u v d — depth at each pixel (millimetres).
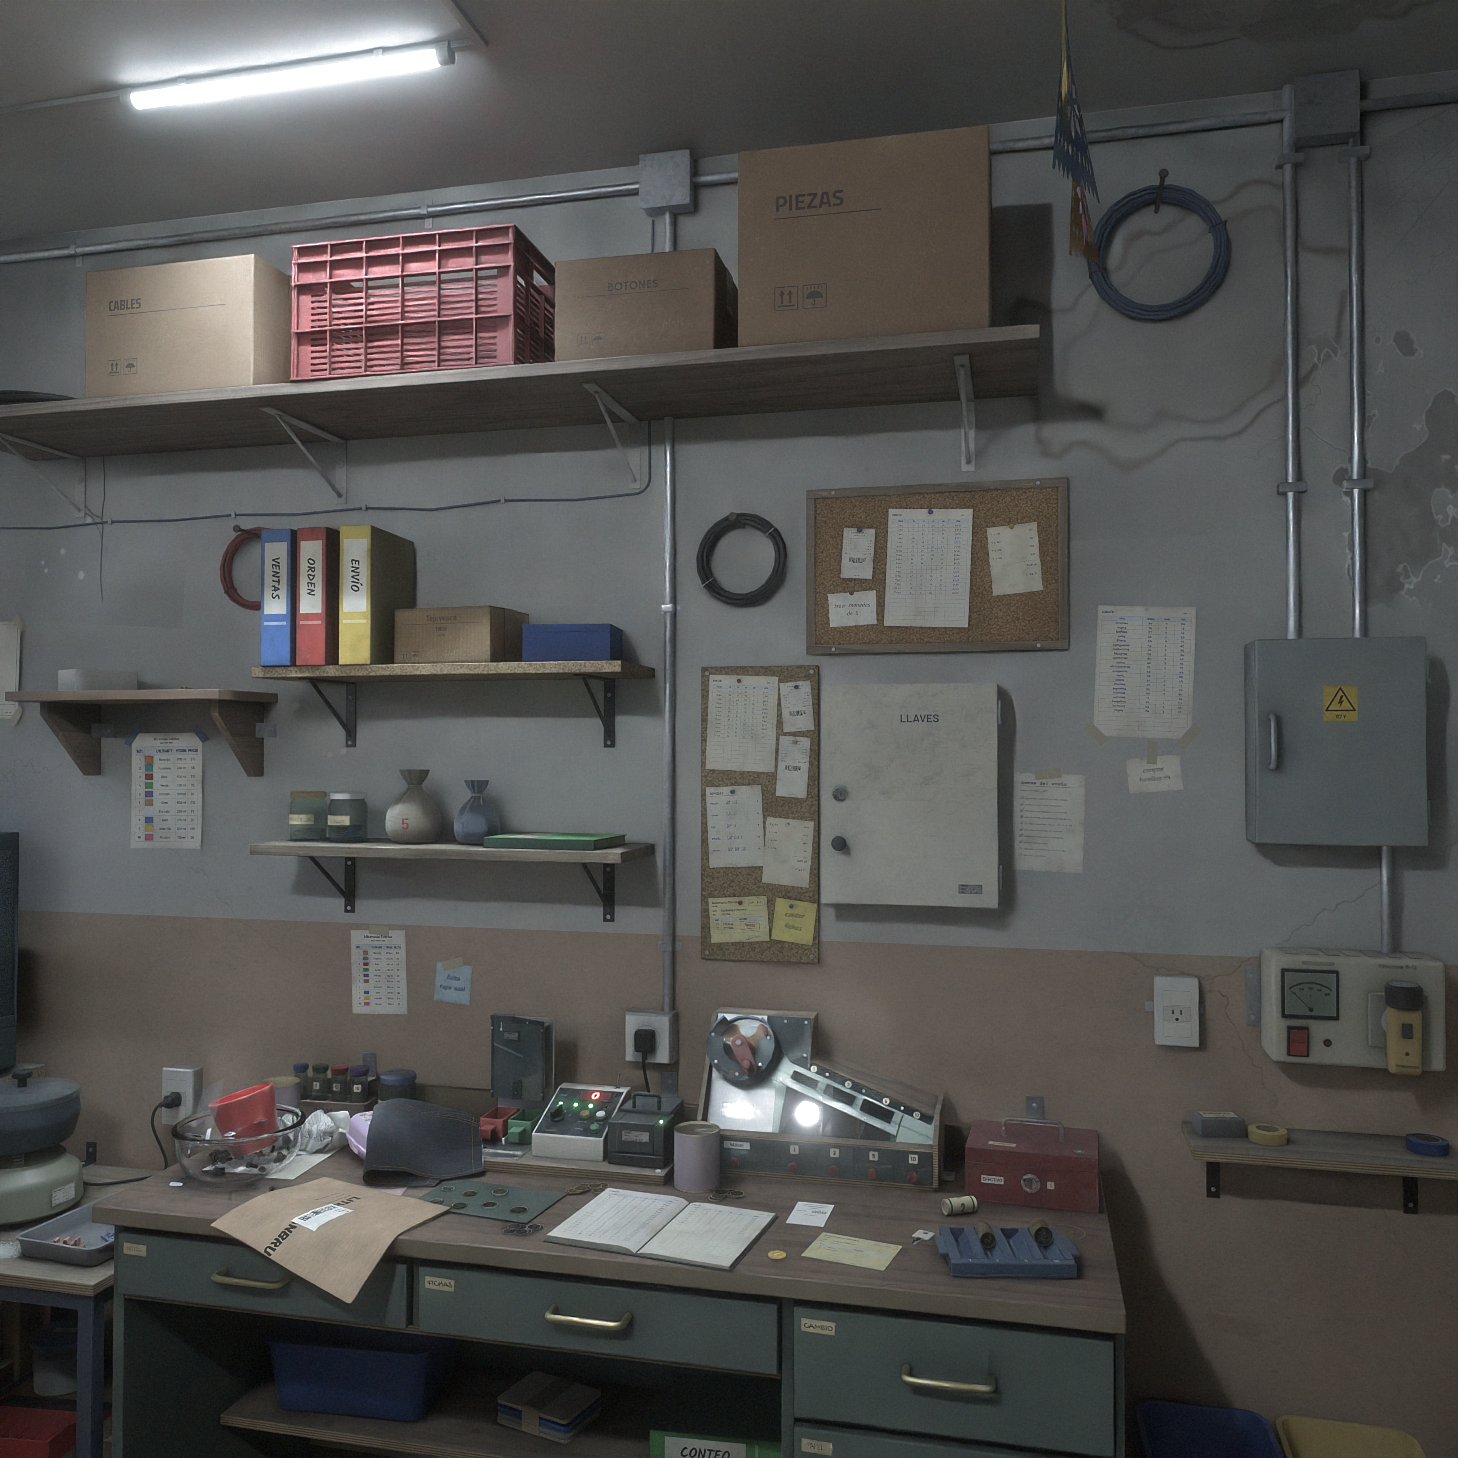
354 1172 2026
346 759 2433
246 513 2494
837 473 2213
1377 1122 1983
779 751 2215
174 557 2536
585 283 2036
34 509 2620
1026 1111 2110
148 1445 1957
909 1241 1744
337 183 2390
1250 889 2035
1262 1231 2020
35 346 2628
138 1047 2533
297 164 2312
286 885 2459
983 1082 2130
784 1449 1656
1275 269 2045
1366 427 2008
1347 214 2021
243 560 2498
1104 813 2092
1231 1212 2032
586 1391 2125
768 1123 2041
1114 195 2109
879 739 2098
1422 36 1894
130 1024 2538
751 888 2223
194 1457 2065
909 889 2081
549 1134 2049
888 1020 2171
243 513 2496
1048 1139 1943
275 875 2466
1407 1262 1968
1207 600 2060
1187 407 2074
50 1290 1983
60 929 2583
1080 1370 1553
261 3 1813
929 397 2143
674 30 1880
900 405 2188
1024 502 2126
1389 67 1981
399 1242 1758
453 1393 2202
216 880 2497
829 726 2119
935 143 1887
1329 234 2027
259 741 2461
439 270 2068
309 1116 2200
